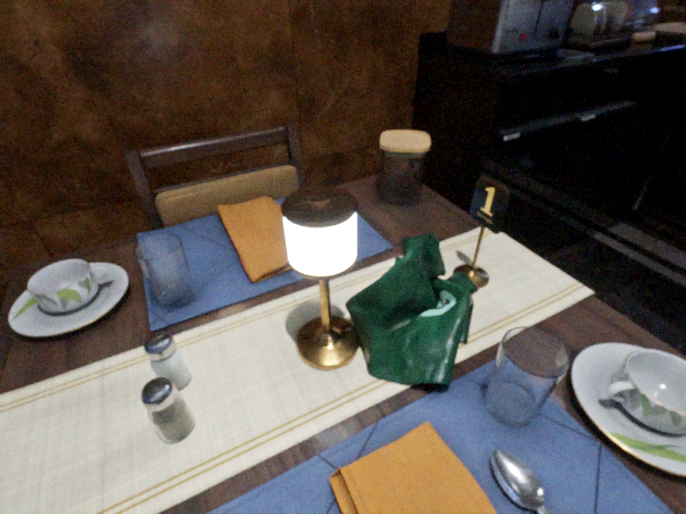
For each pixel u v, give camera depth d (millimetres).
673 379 455
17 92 956
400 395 482
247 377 507
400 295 538
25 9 884
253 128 1283
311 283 658
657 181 1946
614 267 1824
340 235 391
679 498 383
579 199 1725
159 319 592
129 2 961
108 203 1200
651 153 1803
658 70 1461
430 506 370
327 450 426
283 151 1379
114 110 1072
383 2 1254
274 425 452
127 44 1005
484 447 426
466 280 626
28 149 1030
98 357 540
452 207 857
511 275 663
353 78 1351
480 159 1290
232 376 509
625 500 381
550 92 1247
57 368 526
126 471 414
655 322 1540
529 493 384
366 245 741
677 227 1926
